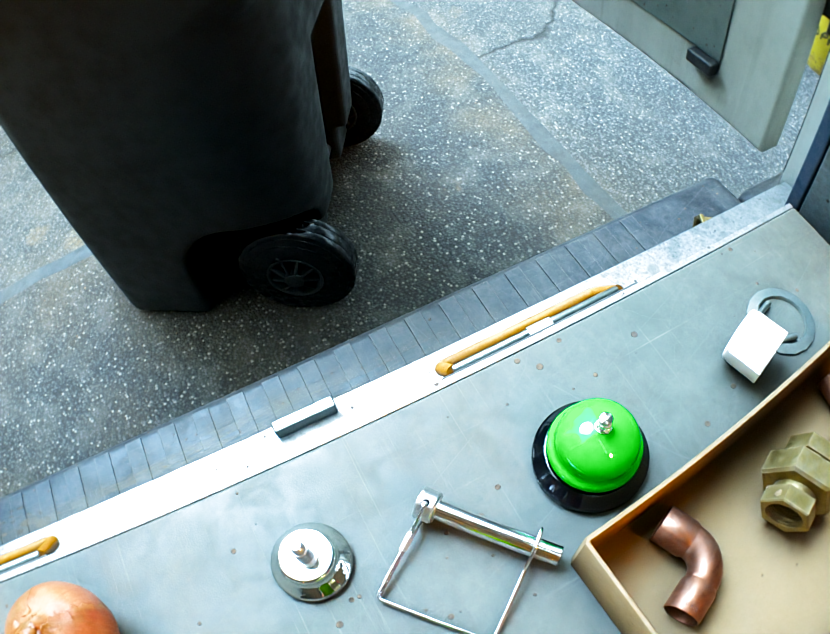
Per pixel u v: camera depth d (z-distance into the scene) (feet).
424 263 4.959
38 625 0.915
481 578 1.180
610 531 1.108
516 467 1.304
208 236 4.396
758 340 1.278
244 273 4.490
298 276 4.379
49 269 5.246
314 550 1.162
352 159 5.670
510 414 1.372
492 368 1.437
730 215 2.652
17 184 6.006
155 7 2.517
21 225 5.628
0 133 6.636
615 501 1.213
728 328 1.446
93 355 4.696
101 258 4.256
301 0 3.275
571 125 5.759
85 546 1.248
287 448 2.197
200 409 2.648
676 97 5.959
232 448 2.208
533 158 5.532
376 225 5.208
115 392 4.498
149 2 2.491
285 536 1.214
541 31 6.707
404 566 1.204
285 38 3.112
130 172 3.480
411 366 2.348
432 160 5.590
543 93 6.050
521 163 5.504
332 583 1.159
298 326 4.717
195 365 4.587
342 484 1.309
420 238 5.100
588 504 1.214
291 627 1.143
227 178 3.534
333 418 2.252
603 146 5.580
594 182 5.329
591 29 6.709
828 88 2.249
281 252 4.235
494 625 1.125
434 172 5.504
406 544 1.192
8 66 2.748
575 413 1.212
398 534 1.242
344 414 2.258
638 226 3.019
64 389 4.537
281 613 1.160
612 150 5.546
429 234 5.117
